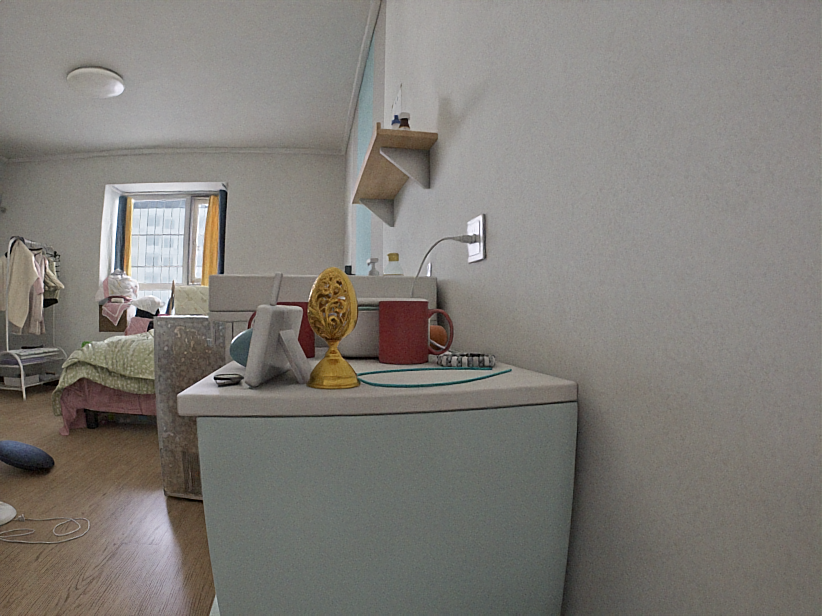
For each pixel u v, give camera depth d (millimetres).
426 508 459
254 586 418
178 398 411
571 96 537
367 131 2882
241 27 2590
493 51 784
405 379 548
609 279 478
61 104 3212
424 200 1329
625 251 449
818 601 192
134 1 2119
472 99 907
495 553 475
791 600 215
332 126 4401
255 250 4904
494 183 803
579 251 538
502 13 732
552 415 492
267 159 4950
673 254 378
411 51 1520
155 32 2487
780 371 263
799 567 217
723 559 290
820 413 226
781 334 263
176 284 5166
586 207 520
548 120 601
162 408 1877
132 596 1084
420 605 455
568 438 496
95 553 1279
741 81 282
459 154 1000
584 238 526
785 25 229
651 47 381
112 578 1153
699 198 343
